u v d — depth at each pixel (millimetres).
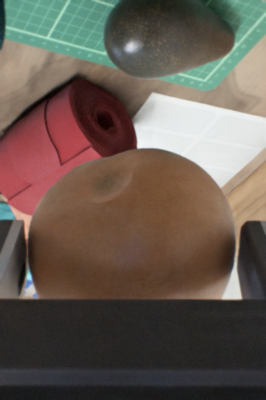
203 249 192
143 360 130
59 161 552
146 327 139
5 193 592
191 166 205
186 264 188
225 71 584
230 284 789
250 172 751
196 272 191
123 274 184
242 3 514
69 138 540
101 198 196
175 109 628
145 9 448
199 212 193
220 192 207
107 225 187
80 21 510
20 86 574
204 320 141
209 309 144
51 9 496
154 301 146
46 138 550
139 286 185
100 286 185
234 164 729
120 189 196
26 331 137
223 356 131
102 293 185
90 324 139
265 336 137
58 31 517
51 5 493
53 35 520
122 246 185
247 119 657
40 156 557
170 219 188
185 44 464
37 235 200
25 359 130
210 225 195
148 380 127
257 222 207
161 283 186
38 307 144
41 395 125
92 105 566
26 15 498
